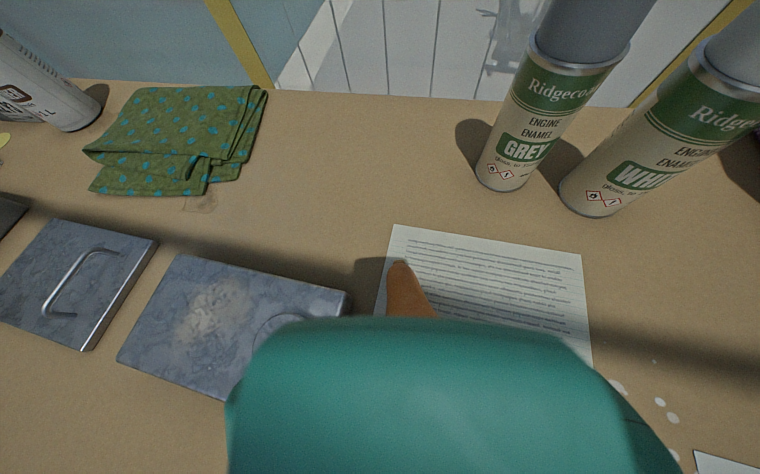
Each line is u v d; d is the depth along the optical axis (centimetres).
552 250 26.6
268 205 33.9
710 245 25.0
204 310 24.9
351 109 40.3
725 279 23.6
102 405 25.4
